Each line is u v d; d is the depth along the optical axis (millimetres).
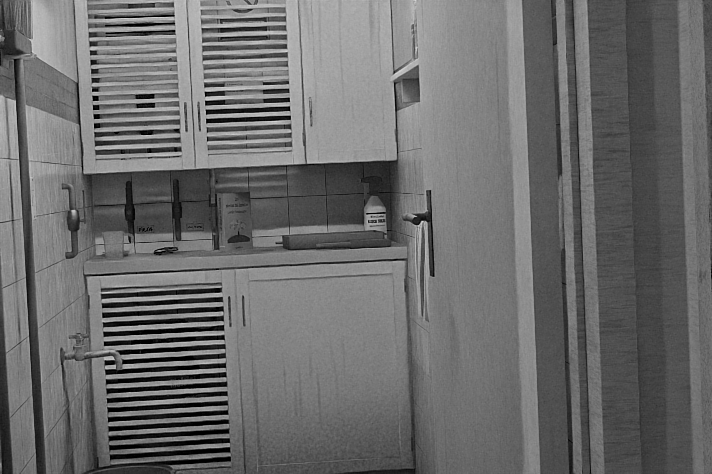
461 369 2535
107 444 4734
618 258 1813
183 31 4843
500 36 2096
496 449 2272
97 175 5153
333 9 4895
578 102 1861
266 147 5208
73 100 4669
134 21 4827
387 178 5256
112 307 5179
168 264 4725
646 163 1819
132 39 4828
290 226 5229
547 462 1989
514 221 2067
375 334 4811
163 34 4956
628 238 1813
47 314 3774
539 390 1983
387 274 4806
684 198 1825
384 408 4825
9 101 3300
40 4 3947
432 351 2832
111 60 4943
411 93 3955
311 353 4793
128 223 5134
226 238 4977
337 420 4811
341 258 4781
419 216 2768
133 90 4851
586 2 1795
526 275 2010
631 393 1822
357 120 4920
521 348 2064
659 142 1819
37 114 3772
